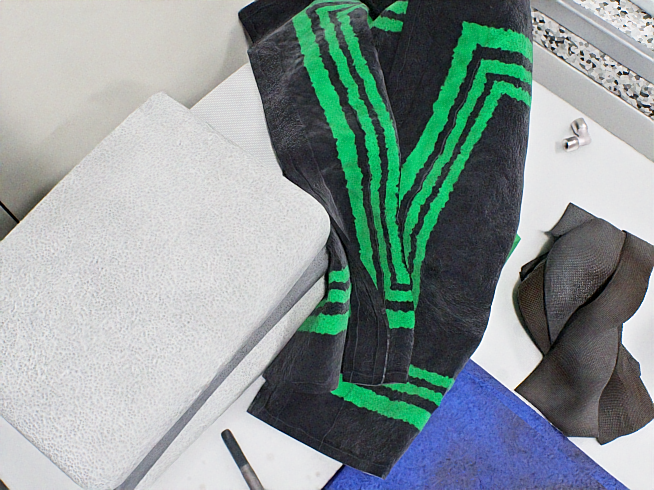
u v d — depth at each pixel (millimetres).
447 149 542
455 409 544
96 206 477
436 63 545
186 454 553
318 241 492
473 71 528
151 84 626
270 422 557
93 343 441
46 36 495
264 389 552
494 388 557
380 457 516
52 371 434
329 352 522
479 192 523
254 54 604
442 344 558
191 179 488
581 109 725
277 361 548
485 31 513
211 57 672
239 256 467
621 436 560
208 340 448
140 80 610
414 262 543
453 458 531
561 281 558
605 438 554
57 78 531
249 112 586
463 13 514
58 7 486
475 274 515
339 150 541
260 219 478
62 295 452
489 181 524
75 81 548
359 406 557
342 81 564
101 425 422
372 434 535
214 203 481
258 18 656
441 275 520
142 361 438
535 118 682
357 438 540
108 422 423
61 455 416
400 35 548
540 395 569
